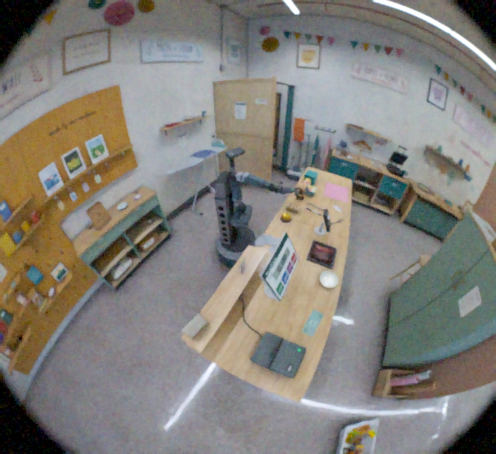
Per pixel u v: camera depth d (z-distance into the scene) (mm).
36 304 615
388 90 1804
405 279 1767
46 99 407
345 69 1971
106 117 1106
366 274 1905
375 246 2257
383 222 2683
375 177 2956
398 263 1986
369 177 3036
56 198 886
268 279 623
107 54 693
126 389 792
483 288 304
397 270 1897
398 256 2083
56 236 948
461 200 1867
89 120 947
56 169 801
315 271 964
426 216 2271
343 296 1709
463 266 566
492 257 289
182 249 2203
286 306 808
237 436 642
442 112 1345
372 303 1595
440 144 1718
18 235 454
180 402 850
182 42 1325
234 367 576
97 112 984
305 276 941
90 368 792
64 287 1053
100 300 1469
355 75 1947
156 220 2099
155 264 1990
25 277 540
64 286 963
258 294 861
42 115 441
